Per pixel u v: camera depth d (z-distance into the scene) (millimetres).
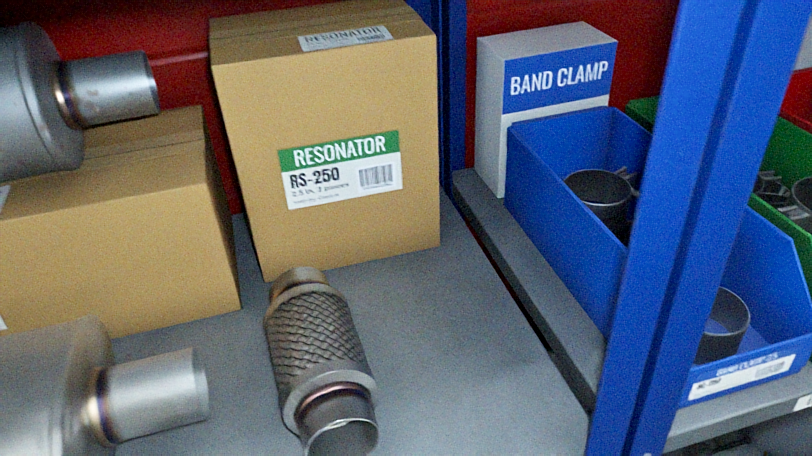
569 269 683
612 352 437
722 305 629
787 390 574
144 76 592
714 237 397
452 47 806
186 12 700
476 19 806
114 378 509
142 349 653
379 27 636
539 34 797
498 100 775
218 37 634
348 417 488
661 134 334
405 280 723
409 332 655
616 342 431
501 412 569
